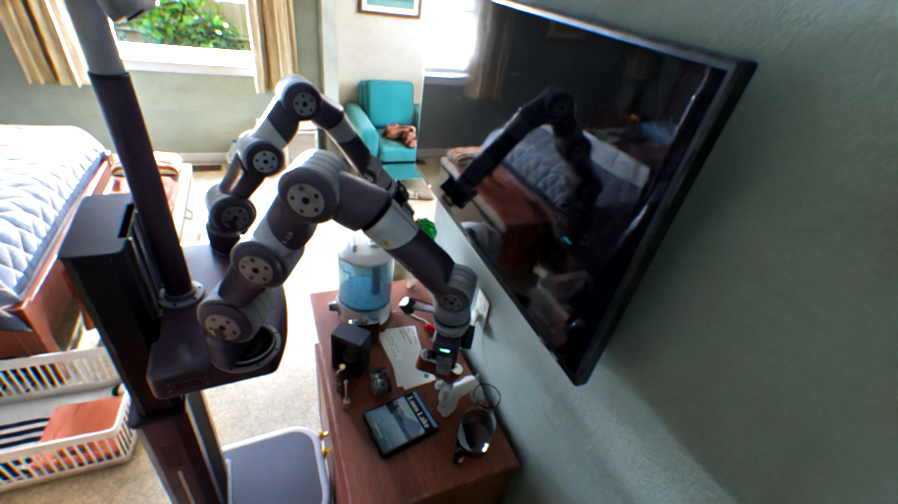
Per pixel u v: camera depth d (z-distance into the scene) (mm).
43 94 3256
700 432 637
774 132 502
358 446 1088
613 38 572
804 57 470
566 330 736
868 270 441
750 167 530
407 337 1411
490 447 1132
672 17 605
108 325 792
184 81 3501
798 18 472
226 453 1559
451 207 1144
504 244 901
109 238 747
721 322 586
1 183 2077
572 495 957
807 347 497
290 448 1600
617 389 785
